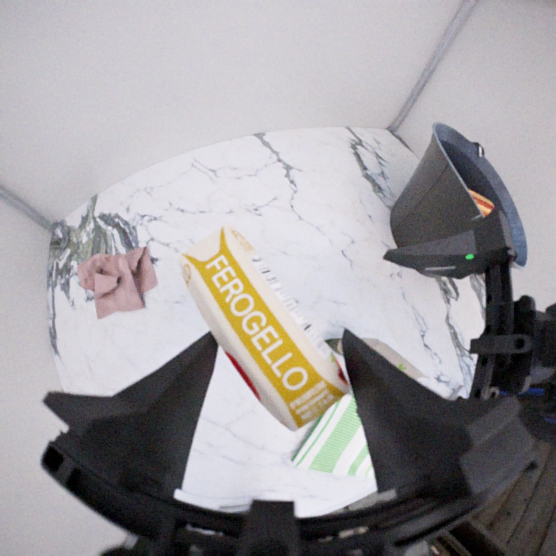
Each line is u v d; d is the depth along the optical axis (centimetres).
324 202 41.5
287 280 35.8
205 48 17.8
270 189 40.8
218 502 21.1
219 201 38.7
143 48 11.3
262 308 8.4
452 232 24.0
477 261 8.5
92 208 34.8
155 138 33.4
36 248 23.4
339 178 44.2
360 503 74.5
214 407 28.3
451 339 36.5
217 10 10.0
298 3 11.2
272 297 8.7
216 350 9.3
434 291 39.2
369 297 36.8
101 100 15.6
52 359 22.2
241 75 27.4
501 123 17.6
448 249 8.6
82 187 30.5
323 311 35.0
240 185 40.3
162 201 37.3
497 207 27.5
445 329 37.0
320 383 7.5
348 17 14.3
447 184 20.9
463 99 23.9
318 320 34.5
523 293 28.1
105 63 9.4
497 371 6.2
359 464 26.2
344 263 38.0
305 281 36.1
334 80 33.8
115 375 26.6
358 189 44.0
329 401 7.5
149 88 20.7
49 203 24.5
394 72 30.4
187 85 24.8
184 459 5.2
